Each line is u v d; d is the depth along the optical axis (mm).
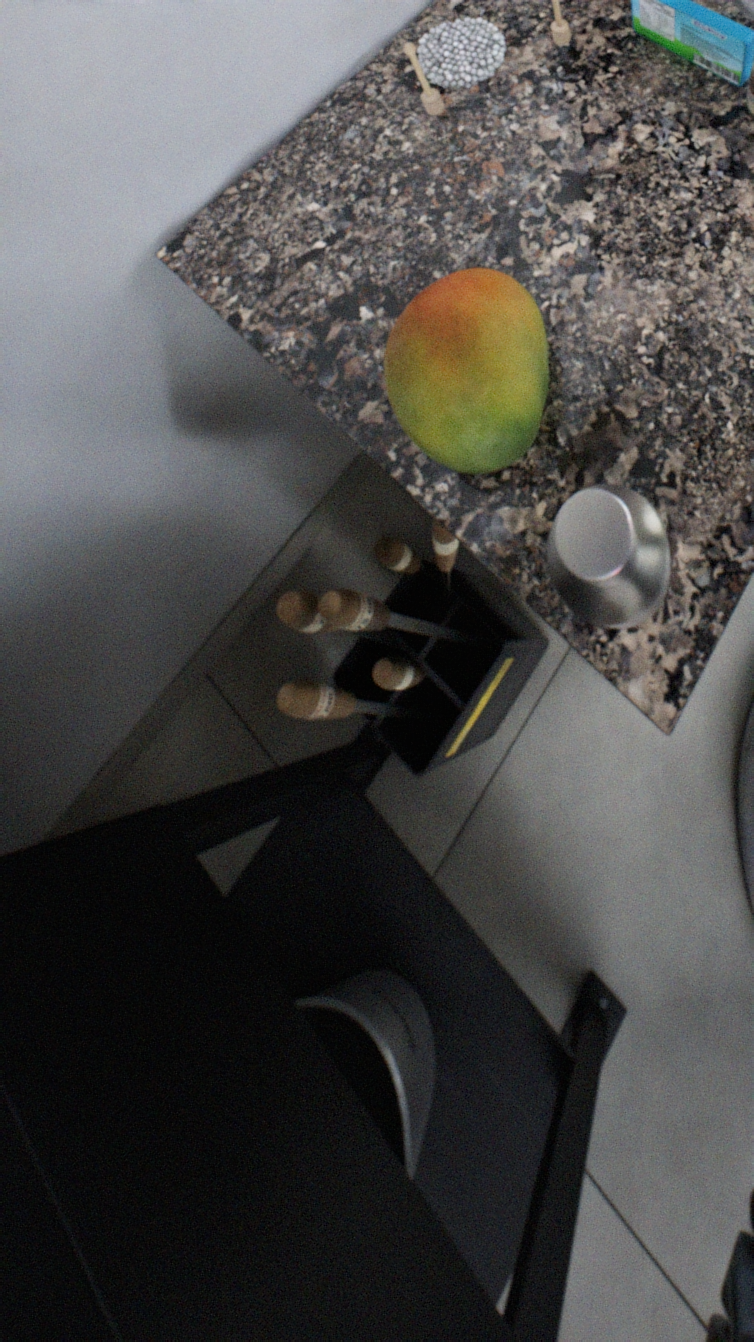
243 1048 554
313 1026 884
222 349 934
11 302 671
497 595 1232
